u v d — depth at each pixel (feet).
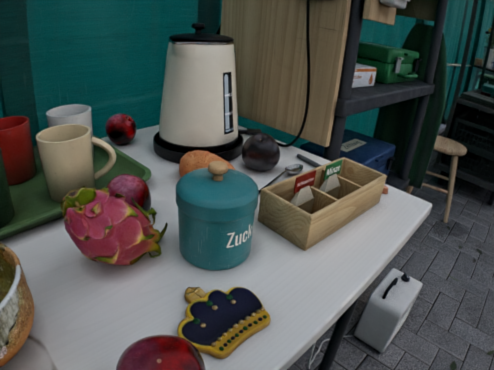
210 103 1.887
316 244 1.385
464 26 11.182
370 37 5.623
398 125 4.253
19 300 0.730
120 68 2.729
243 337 0.924
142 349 0.673
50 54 2.323
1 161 1.220
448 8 8.948
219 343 0.896
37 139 1.357
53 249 1.213
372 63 2.967
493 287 4.600
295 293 1.128
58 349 0.832
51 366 0.779
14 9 1.736
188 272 1.185
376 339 3.528
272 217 1.432
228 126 2.010
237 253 1.199
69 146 1.368
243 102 2.657
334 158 2.321
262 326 0.971
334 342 2.129
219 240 1.138
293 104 2.319
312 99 2.196
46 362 0.786
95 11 2.368
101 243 1.015
